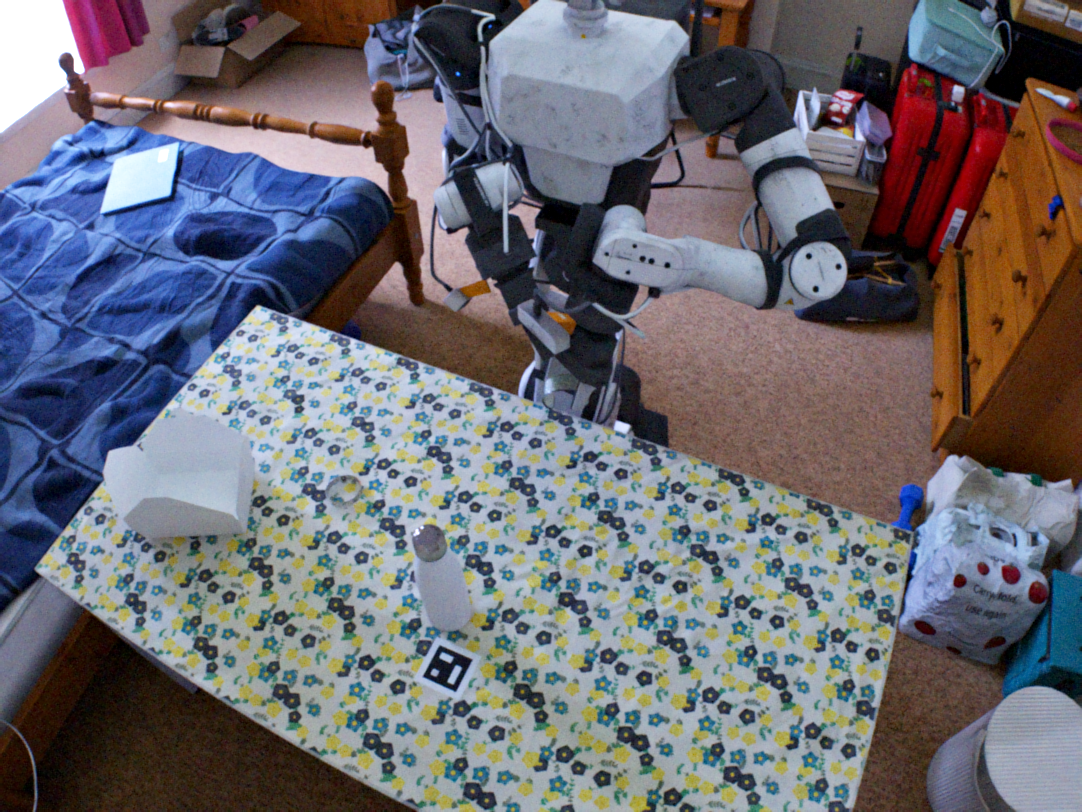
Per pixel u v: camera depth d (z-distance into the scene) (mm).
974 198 2354
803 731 1034
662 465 1352
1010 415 1879
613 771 1009
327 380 1491
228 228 2006
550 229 1225
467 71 1071
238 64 3713
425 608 1115
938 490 2019
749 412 2313
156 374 1706
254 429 1413
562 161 1075
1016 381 1789
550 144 1048
